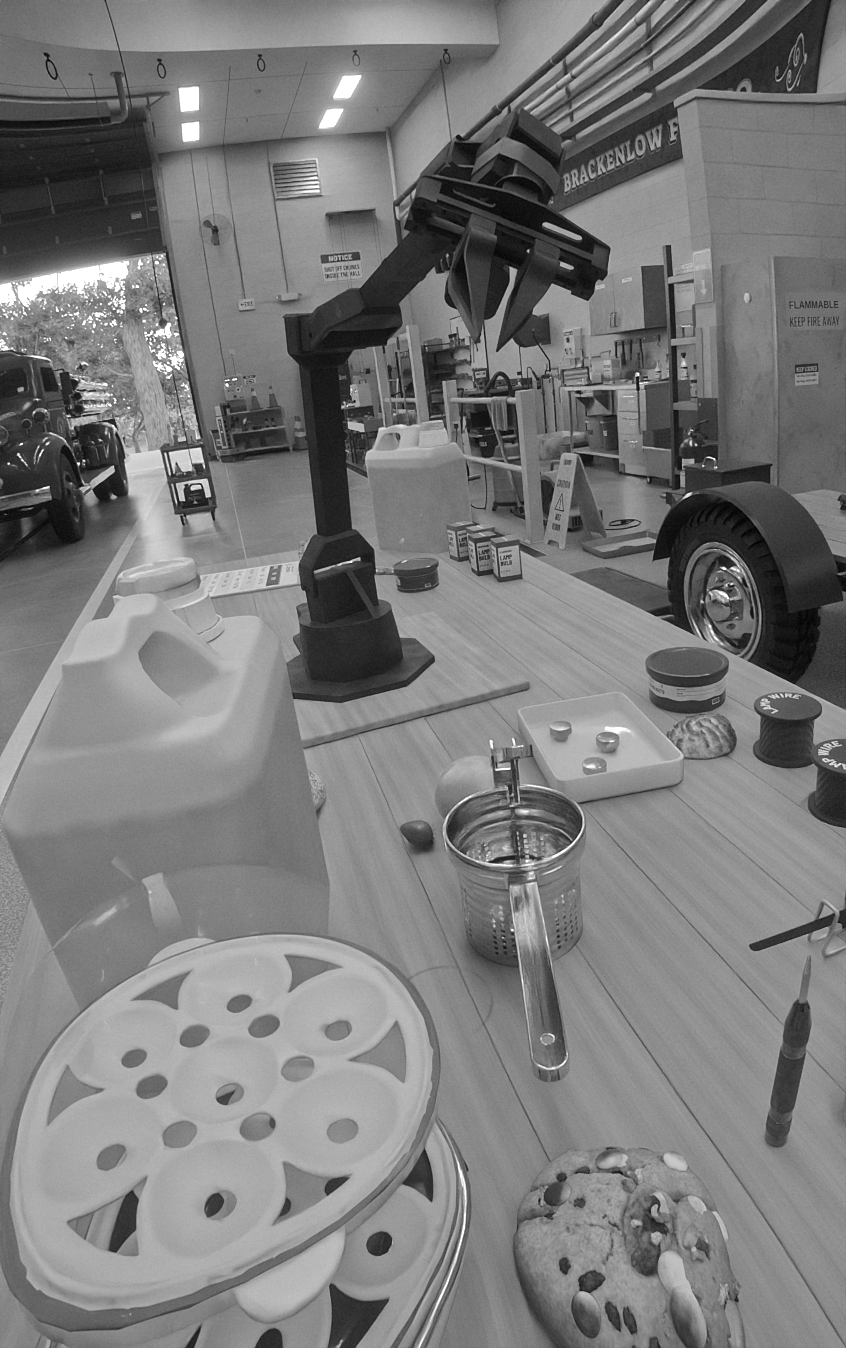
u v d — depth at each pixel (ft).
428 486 5.316
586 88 25.158
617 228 26.478
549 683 3.051
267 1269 0.640
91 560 22.418
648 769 2.196
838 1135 1.138
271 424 53.726
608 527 18.478
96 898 1.244
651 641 3.357
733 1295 0.916
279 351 52.463
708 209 12.978
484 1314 0.972
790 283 12.201
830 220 13.693
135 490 40.232
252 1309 0.620
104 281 92.000
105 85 34.425
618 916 1.752
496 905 1.596
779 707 2.279
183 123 41.272
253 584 5.168
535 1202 1.023
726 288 13.366
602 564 15.331
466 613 4.054
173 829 1.220
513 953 1.628
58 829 1.196
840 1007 1.396
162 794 1.198
